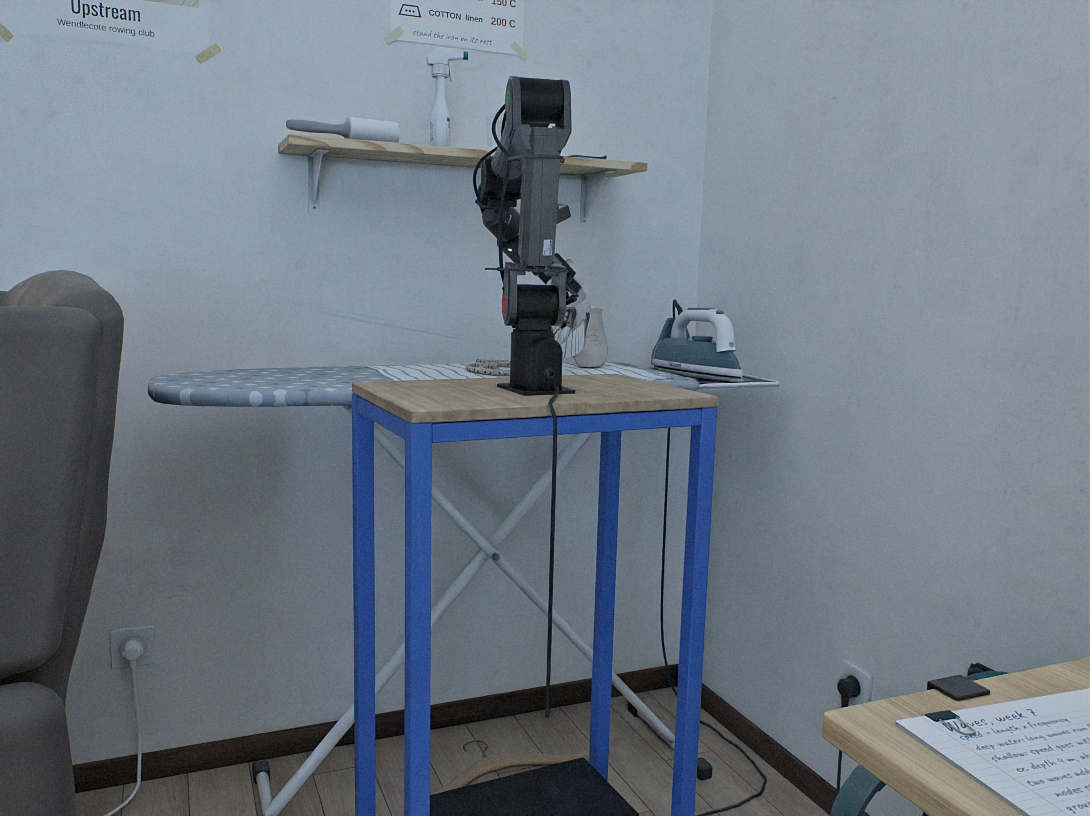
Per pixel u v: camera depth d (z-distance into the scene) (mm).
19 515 1074
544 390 1267
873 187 1683
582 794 1464
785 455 1954
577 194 2089
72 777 1136
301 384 1565
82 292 1146
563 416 1190
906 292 1617
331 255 1895
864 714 739
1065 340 1334
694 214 2217
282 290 1868
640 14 2080
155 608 1868
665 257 2204
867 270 1705
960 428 1517
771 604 2020
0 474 1051
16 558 1079
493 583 2160
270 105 1804
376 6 1853
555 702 2266
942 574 1564
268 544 1938
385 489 2020
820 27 1801
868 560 1731
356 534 1361
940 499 1562
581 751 2067
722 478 2182
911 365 1612
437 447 2052
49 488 1093
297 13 1797
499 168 1464
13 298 1400
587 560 2251
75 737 1846
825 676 1859
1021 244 1396
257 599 1947
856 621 1768
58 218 1691
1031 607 1403
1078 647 1332
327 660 2029
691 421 1282
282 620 1975
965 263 1495
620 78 2086
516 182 1502
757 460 2048
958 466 1524
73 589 1163
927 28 1551
